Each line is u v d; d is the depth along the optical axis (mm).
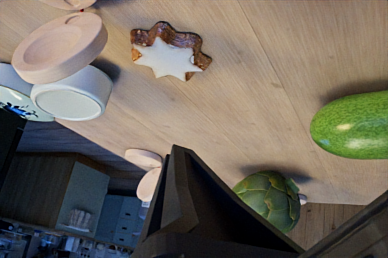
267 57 217
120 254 5429
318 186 476
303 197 535
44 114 318
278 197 395
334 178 428
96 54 167
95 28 170
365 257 51
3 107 304
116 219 5072
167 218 104
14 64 167
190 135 377
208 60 228
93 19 178
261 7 176
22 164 3996
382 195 52
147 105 322
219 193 129
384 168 362
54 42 179
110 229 5054
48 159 3768
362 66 205
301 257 63
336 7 165
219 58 228
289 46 202
